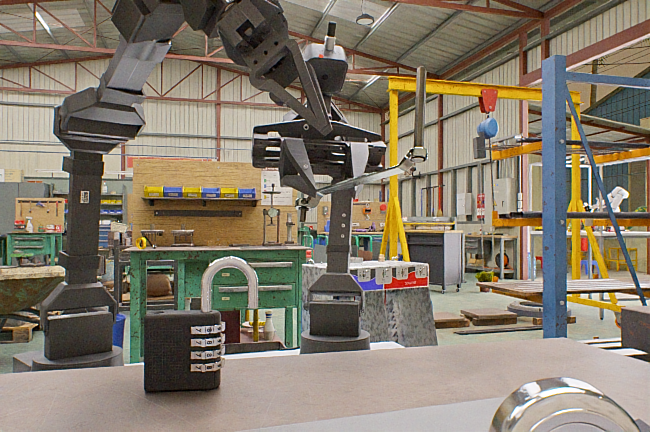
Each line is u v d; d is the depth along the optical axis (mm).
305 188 510
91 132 691
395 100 4955
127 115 682
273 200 3440
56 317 758
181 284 4171
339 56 554
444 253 7334
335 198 996
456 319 4912
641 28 6845
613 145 2552
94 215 767
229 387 424
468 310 5290
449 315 5080
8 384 431
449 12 9551
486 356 525
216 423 347
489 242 10182
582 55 7873
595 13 7640
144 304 3190
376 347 1167
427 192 12820
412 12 9814
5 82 13587
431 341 2035
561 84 2306
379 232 10060
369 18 7808
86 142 743
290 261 3018
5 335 4574
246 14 422
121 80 624
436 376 455
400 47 11555
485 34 10150
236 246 3161
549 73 2332
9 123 13602
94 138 742
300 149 529
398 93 14605
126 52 578
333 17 10651
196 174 3312
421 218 9053
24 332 4289
